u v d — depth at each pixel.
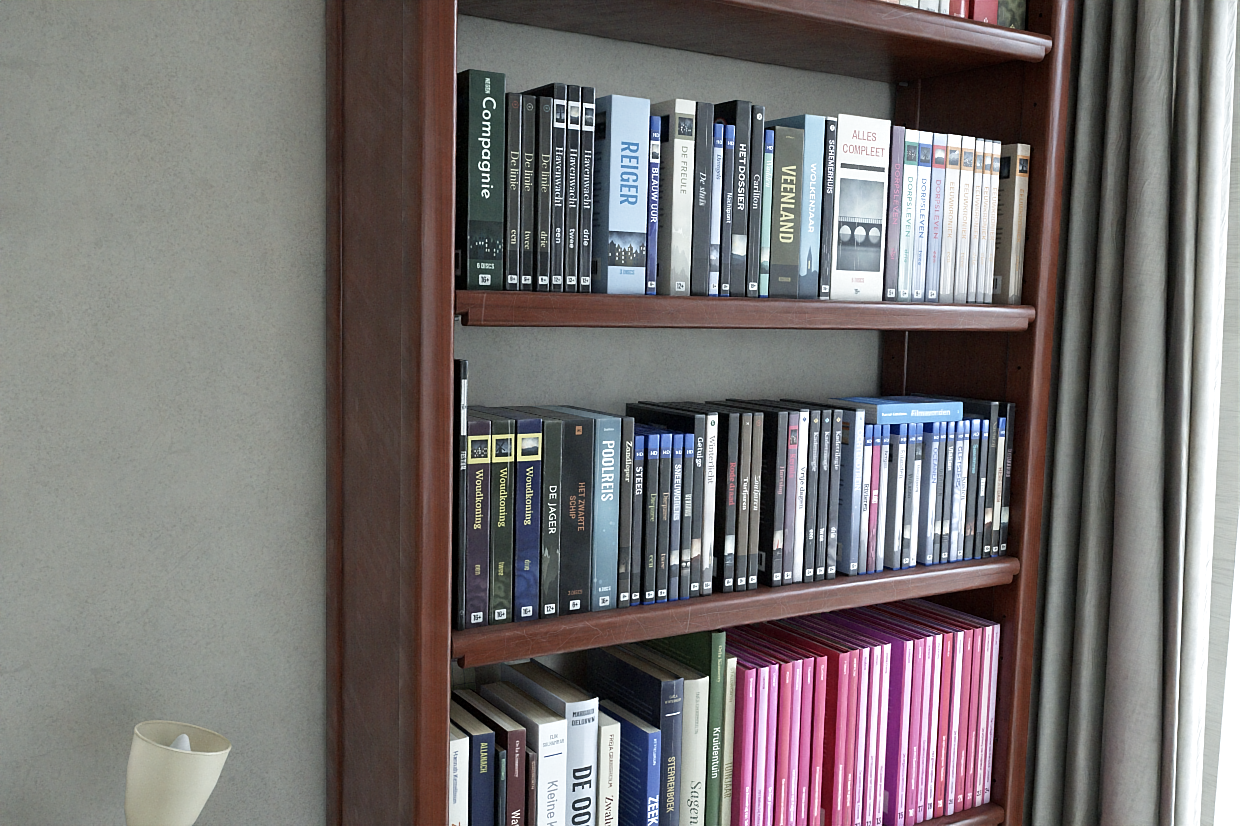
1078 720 1.510
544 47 1.332
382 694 1.120
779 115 1.516
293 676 1.253
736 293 1.202
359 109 1.120
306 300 1.220
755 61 1.472
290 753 1.260
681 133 1.147
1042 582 1.577
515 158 1.055
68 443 1.115
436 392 1.016
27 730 1.121
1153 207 1.408
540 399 1.376
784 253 1.228
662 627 1.171
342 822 1.238
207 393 1.177
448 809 1.065
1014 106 1.437
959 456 1.398
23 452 1.095
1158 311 1.410
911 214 1.316
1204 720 1.486
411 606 1.037
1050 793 1.557
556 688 1.217
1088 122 1.493
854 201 1.272
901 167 1.300
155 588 1.170
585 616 1.133
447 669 1.049
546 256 1.081
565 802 1.167
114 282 1.121
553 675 1.258
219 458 1.190
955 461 1.397
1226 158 1.411
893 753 1.405
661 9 1.219
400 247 1.042
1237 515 1.525
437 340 1.012
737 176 1.188
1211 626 1.560
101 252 1.113
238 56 1.160
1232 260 1.519
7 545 1.096
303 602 1.251
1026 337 1.428
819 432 1.283
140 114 1.118
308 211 1.211
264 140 1.181
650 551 1.176
